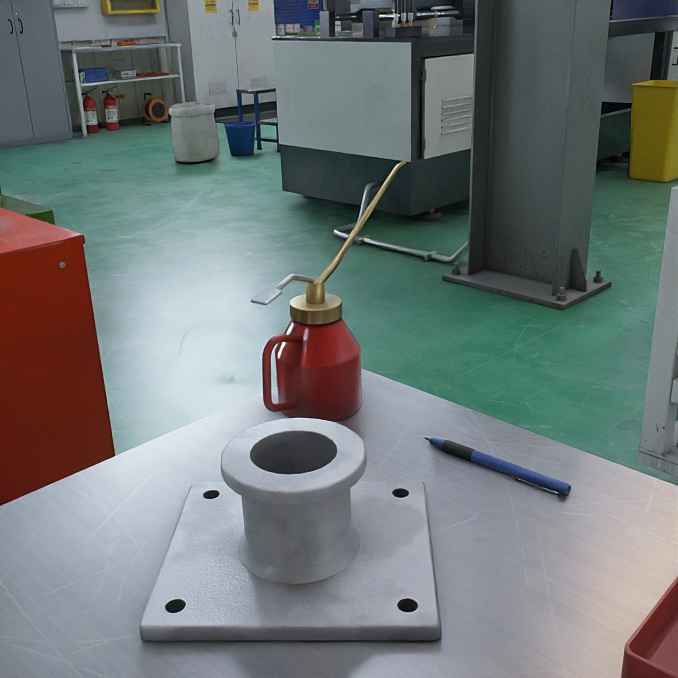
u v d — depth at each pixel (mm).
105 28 8590
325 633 515
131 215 5114
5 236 1313
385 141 4577
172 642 522
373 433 765
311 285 768
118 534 630
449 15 4958
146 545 616
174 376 2874
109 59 8743
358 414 801
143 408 2652
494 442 743
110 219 5032
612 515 635
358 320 3325
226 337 3196
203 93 9149
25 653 517
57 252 1288
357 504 637
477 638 517
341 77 4669
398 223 4746
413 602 534
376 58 4452
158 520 646
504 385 2732
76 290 1327
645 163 5577
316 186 5081
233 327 3293
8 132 7732
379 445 744
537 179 3490
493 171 3633
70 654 515
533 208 3544
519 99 3440
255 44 9487
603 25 3197
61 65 7935
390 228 4647
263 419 797
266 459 590
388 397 833
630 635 516
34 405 1325
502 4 3371
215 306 3529
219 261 4146
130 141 7926
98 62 8664
